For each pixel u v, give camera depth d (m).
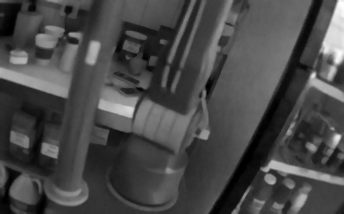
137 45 1.116
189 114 0.486
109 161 0.644
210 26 0.414
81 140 0.442
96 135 0.999
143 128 0.504
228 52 1.296
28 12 0.917
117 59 1.172
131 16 1.218
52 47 0.832
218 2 0.398
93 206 0.498
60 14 1.184
